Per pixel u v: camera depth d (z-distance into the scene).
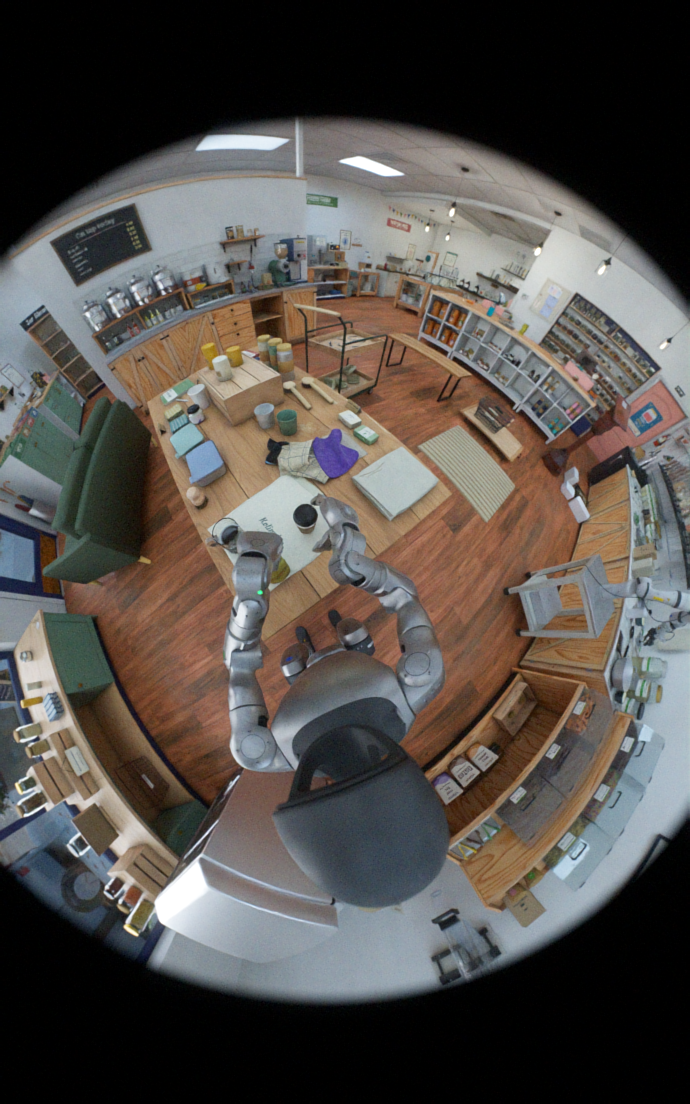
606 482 1.476
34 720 0.467
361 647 0.635
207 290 1.157
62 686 0.611
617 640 0.554
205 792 0.945
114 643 1.203
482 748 0.936
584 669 0.677
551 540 1.569
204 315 1.211
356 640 0.647
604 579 0.702
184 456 0.674
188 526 1.465
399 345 2.354
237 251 0.861
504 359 1.668
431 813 0.063
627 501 0.979
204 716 1.134
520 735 0.976
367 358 2.140
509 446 1.715
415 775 0.083
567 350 1.385
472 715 1.173
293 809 0.072
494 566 1.467
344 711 0.229
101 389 2.167
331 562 0.369
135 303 0.775
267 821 0.529
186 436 0.678
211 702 1.167
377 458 0.730
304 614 1.347
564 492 1.731
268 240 0.852
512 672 1.249
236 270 1.082
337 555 0.355
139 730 0.966
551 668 0.924
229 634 0.328
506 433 1.775
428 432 1.783
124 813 0.420
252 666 0.355
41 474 1.026
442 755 1.058
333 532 0.393
